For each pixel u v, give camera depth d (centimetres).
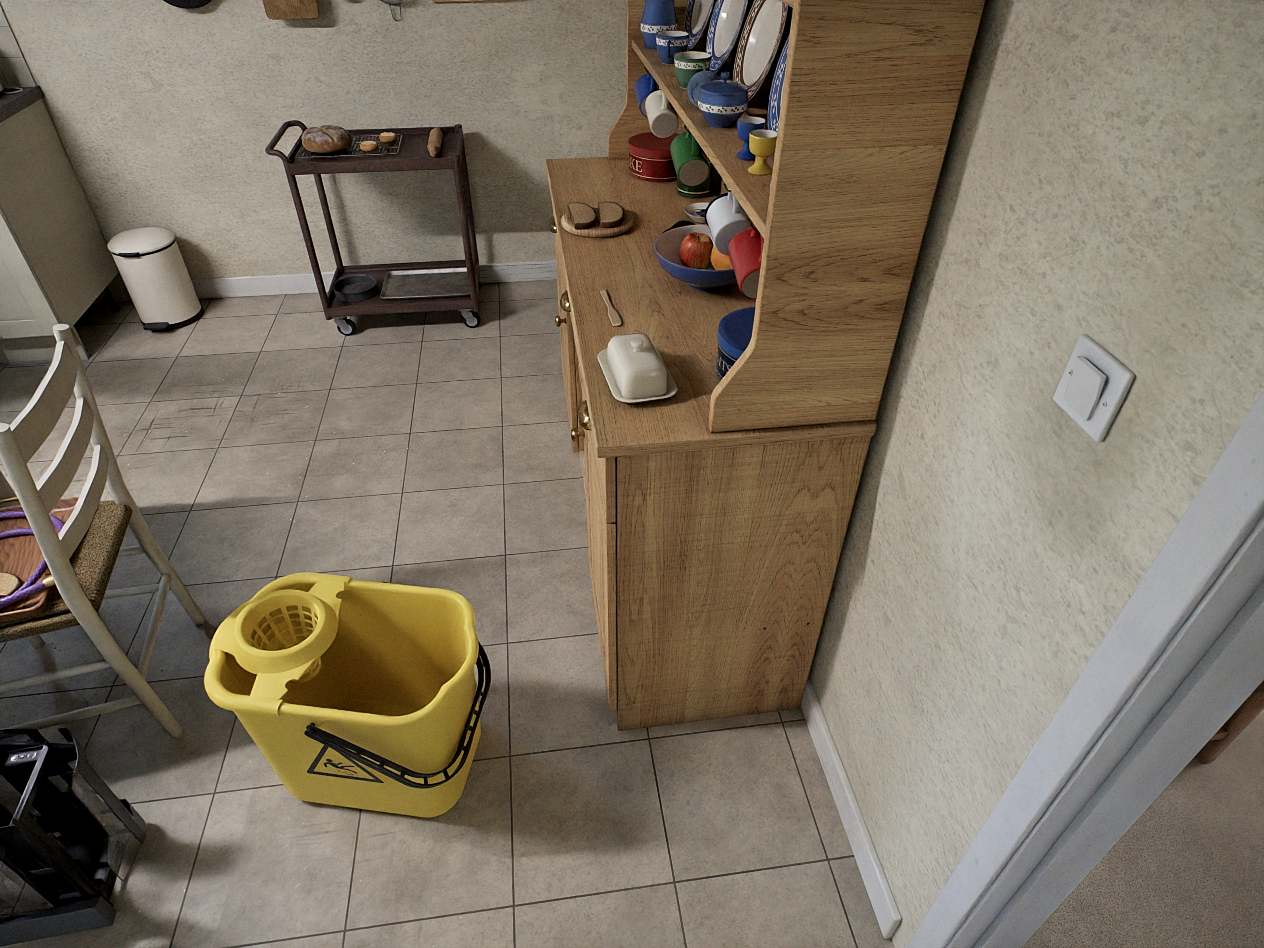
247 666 145.3
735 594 157.7
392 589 162.5
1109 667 82.3
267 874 158.2
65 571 145.3
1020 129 91.5
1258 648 77.8
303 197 333.1
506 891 156.1
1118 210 77.6
